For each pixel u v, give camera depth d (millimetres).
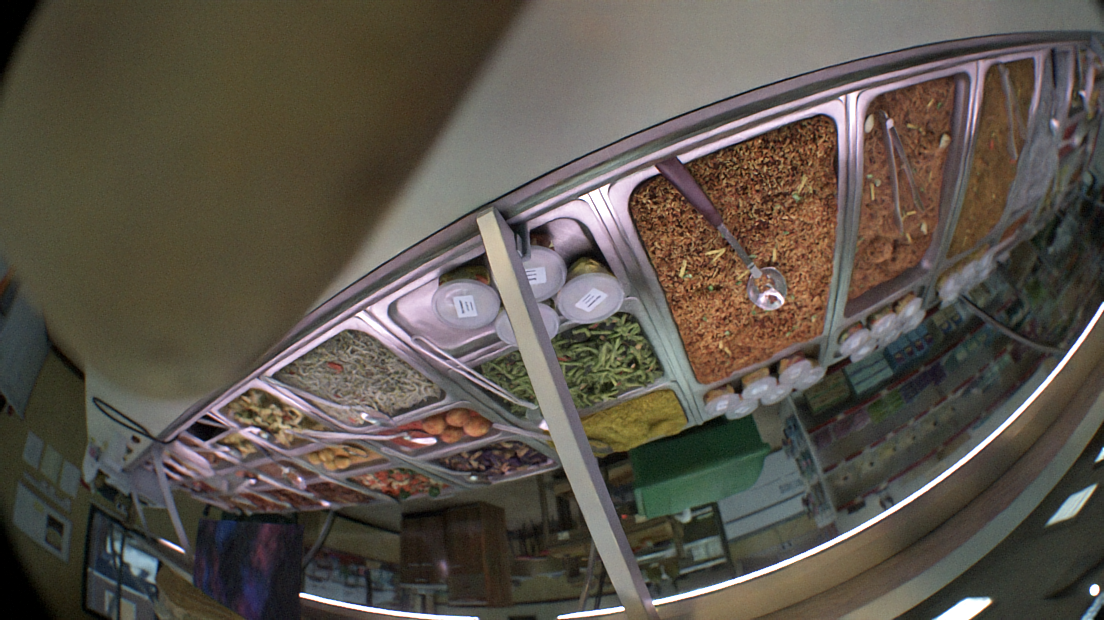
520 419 747
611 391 672
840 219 471
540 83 242
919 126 382
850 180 418
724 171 393
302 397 626
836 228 486
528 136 271
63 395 1066
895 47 213
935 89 338
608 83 248
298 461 843
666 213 433
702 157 394
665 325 590
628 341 606
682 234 454
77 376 1307
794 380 763
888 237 547
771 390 764
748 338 617
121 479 871
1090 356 139
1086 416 77
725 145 377
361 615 411
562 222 448
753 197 416
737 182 405
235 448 801
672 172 383
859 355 753
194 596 392
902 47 211
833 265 544
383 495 1052
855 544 257
